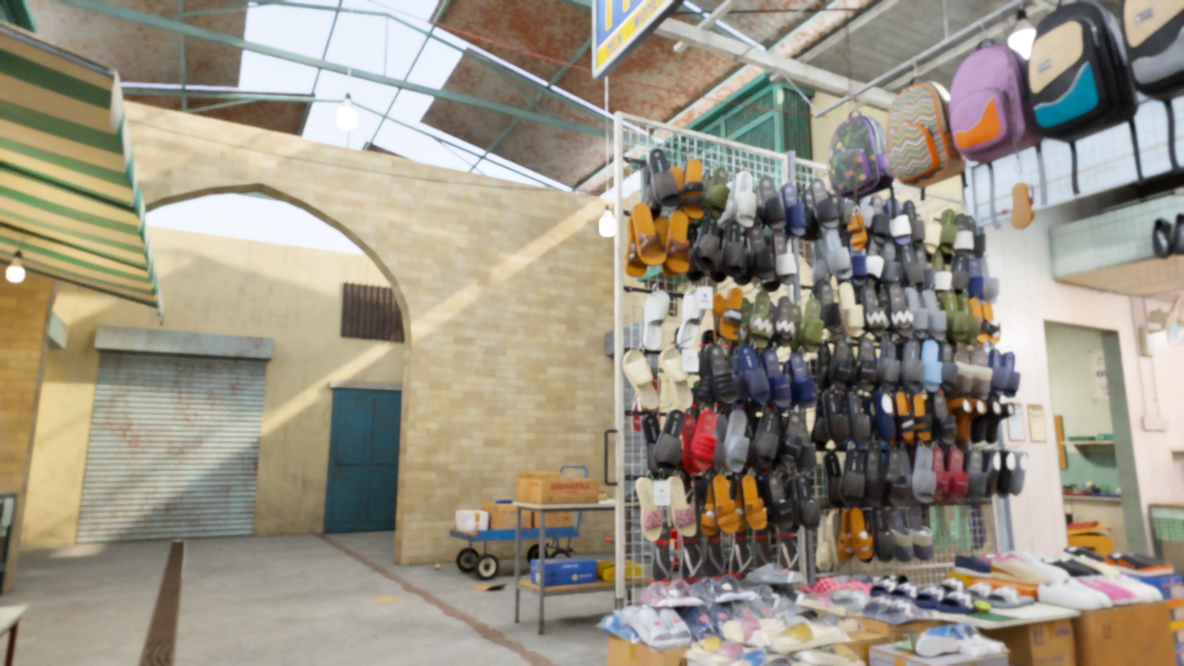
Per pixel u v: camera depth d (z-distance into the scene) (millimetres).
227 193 7317
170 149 6915
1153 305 5932
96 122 3081
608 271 8996
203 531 10040
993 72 2859
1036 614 3102
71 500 9430
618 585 3266
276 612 5074
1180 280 5340
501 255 8348
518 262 8436
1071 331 6905
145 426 9910
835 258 3963
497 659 3844
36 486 9290
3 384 6084
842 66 4342
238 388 10488
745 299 3688
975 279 4490
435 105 8890
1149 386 5723
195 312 10392
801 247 5957
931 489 3870
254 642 4231
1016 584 3566
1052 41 2637
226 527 10170
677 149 7366
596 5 3904
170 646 4165
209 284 10528
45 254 5434
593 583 4672
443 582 6320
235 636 4382
